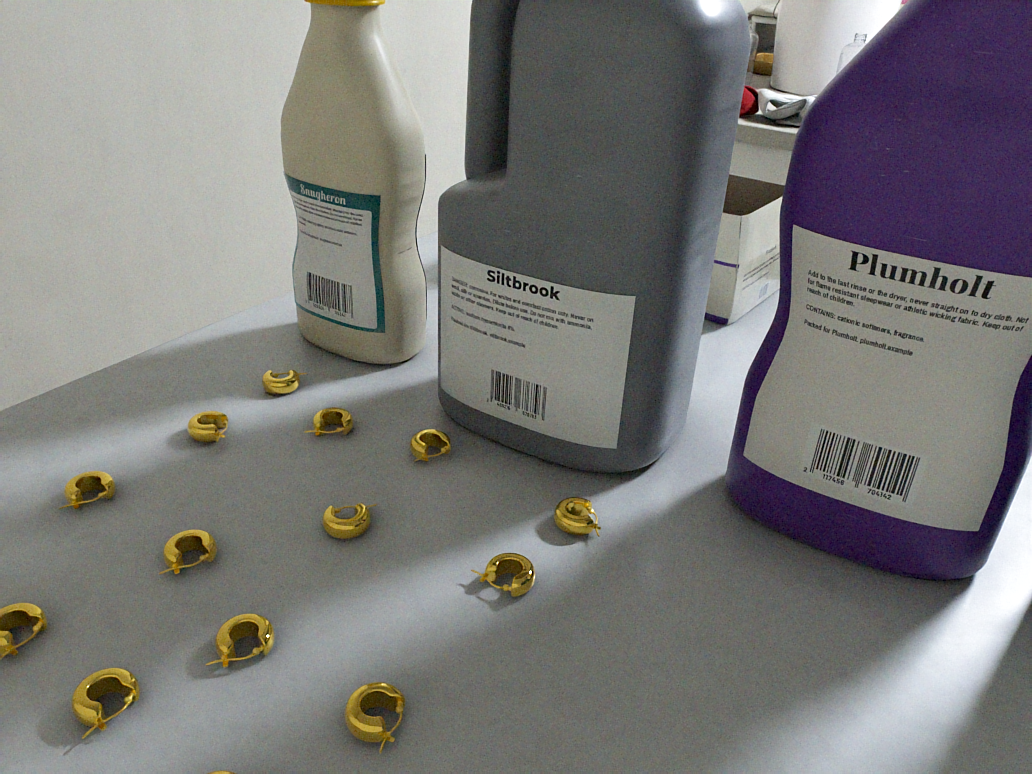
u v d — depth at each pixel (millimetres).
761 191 605
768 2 2381
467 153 397
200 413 413
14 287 815
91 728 259
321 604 316
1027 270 273
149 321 957
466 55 1297
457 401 417
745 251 533
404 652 297
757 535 363
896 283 294
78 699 264
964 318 289
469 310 387
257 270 1070
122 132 860
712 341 530
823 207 299
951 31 262
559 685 288
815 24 1710
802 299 321
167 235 942
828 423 327
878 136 279
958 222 275
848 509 337
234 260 1034
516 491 383
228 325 519
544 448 397
